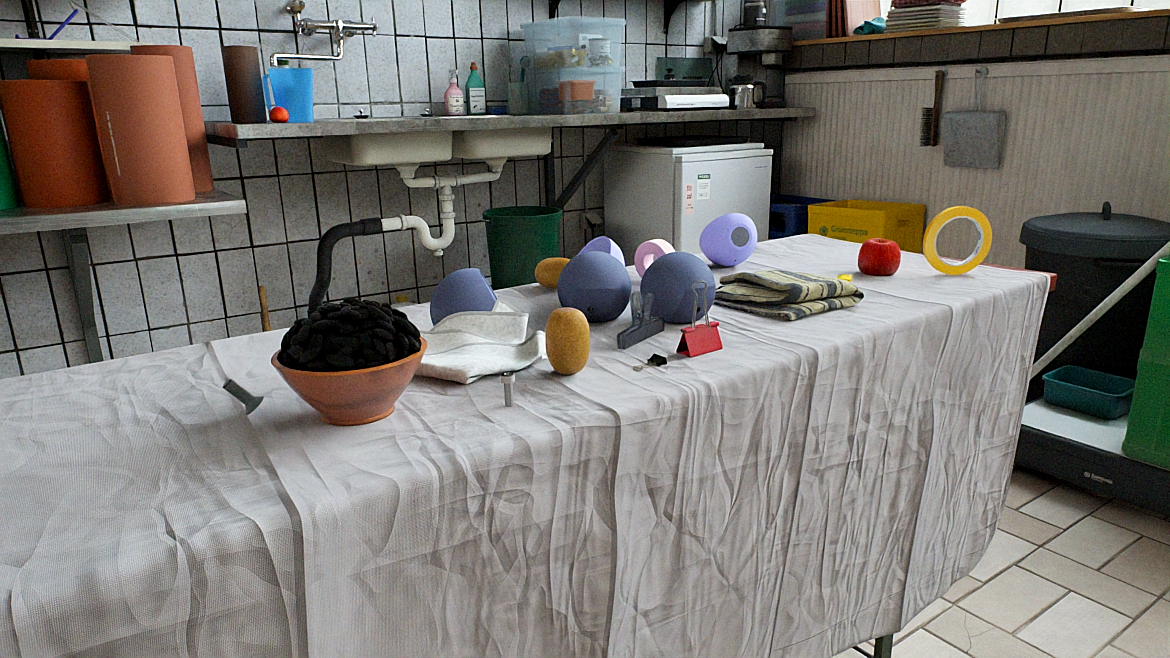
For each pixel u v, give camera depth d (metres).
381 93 3.043
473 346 0.883
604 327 1.016
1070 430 2.182
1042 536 1.942
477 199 3.386
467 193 3.352
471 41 3.210
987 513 1.296
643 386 0.801
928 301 1.108
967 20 3.336
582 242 3.764
